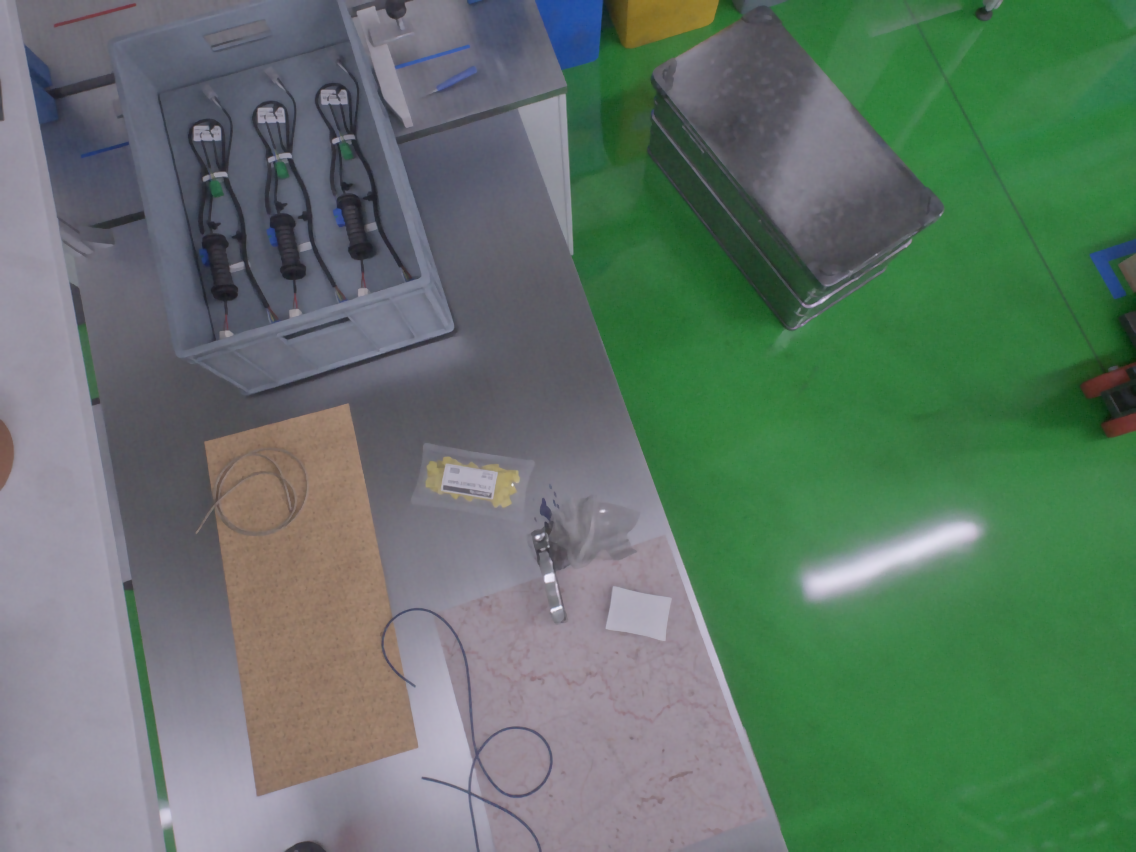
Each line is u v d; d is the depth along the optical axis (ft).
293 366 4.064
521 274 4.379
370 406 4.194
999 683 6.375
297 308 3.894
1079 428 6.911
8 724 2.042
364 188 4.164
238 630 3.892
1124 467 6.813
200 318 3.877
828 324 7.215
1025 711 6.317
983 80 7.854
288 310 3.989
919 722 6.309
